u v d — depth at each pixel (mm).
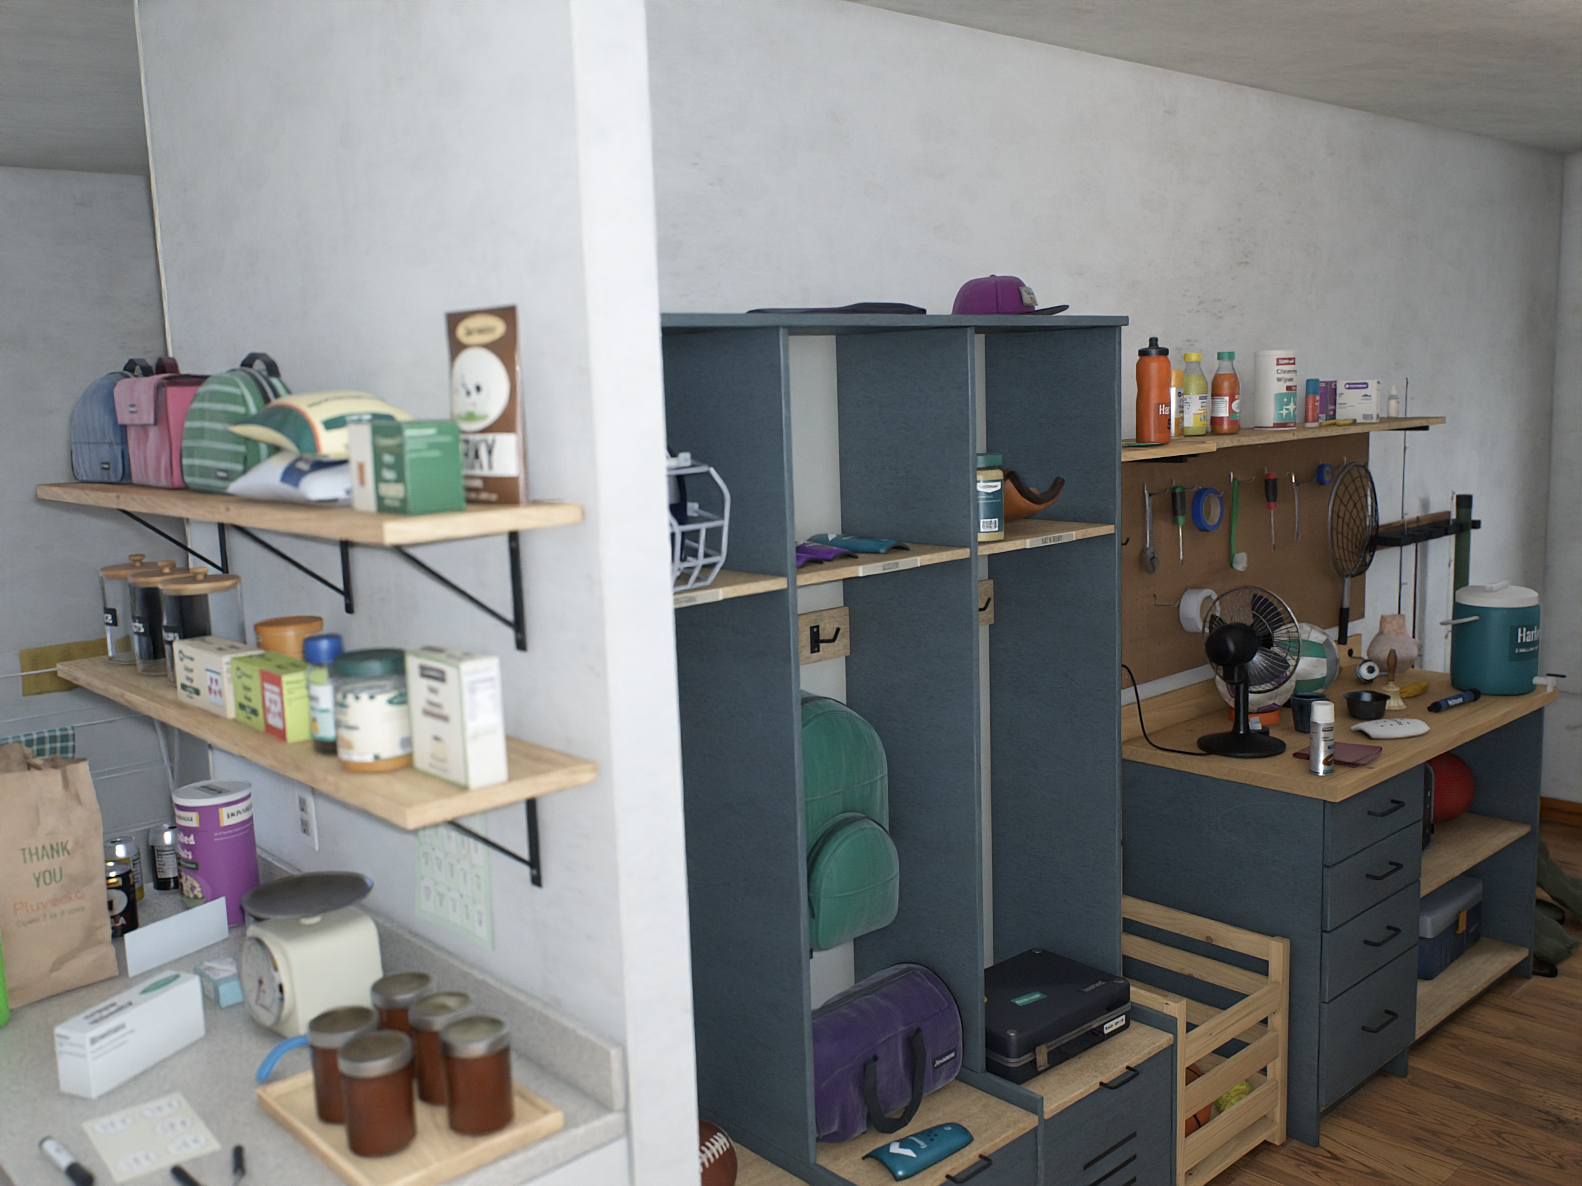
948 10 2852
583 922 1833
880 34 2825
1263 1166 3240
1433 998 3846
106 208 4523
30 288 4395
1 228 4327
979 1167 2554
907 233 2927
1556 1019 3904
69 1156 1698
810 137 2724
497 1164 1680
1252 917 3354
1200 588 3752
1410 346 4525
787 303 2721
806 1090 2432
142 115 3619
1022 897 3217
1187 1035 3020
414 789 1652
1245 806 3330
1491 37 3266
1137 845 3572
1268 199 3868
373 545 2140
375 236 2012
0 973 2093
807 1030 2418
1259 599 3458
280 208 2230
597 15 1623
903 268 2928
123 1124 1798
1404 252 4440
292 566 2371
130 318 4600
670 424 2476
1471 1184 3141
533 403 1765
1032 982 2986
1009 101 3107
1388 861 3394
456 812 1618
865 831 2594
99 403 2403
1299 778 3220
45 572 4495
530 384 1764
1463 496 4662
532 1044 1922
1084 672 3009
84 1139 1769
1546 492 5410
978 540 2660
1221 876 3402
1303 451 4059
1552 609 5473
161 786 4797
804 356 2741
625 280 1681
